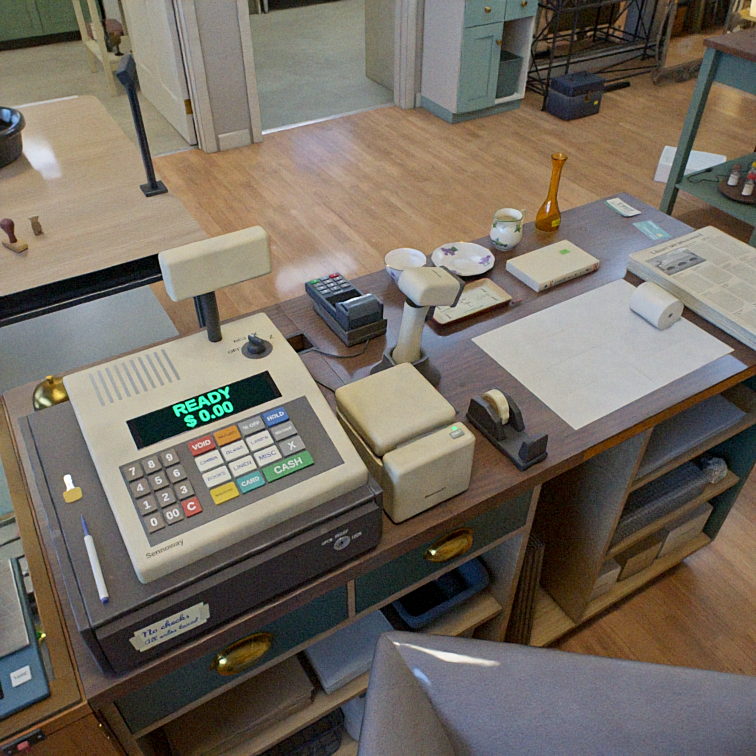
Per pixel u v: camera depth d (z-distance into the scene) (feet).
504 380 4.245
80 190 6.156
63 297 5.215
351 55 18.610
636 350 4.462
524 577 4.903
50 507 3.058
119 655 2.759
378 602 3.835
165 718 3.378
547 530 5.786
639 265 5.049
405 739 3.333
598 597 6.108
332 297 4.625
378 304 4.449
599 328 4.636
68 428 3.422
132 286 5.457
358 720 4.972
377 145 14.214
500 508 3.923
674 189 11.419
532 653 3.597
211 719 4.158
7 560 3.171
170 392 3.221
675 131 14.773
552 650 3.624
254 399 3.234
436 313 4.729
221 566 2.841
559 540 5.676
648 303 4.564
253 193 12.619
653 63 18.137
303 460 3.067
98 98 16.199
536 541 4.752
